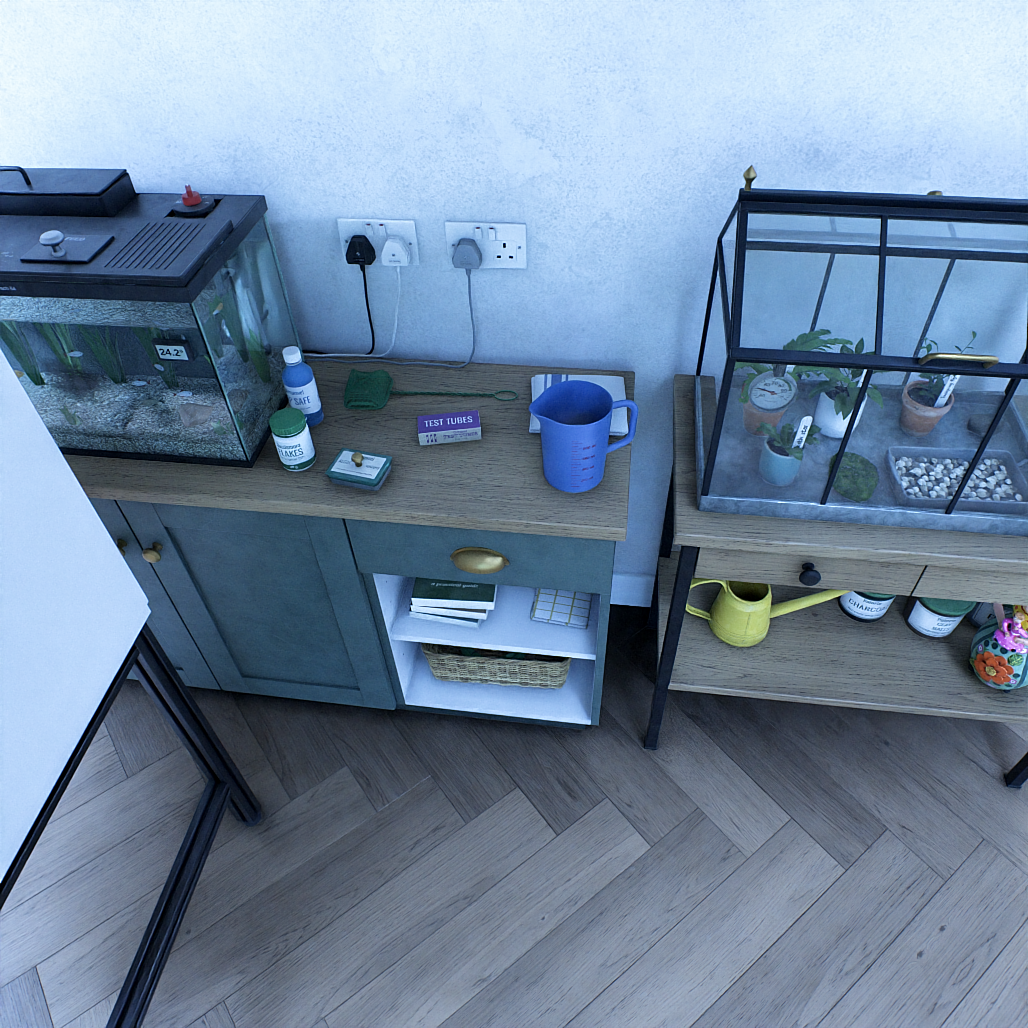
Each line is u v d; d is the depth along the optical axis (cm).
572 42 114.5
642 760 175.9
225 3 117.1
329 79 123.1
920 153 118.5
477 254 138.4
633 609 205.5
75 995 145.7
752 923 151.2
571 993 143.9
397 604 164.7
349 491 130.6
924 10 105.2
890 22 106.8
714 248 134.3
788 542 119.6
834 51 110.4
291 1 115.7
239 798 157.9
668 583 175.6
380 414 144.8
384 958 149.0
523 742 180.0
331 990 145.4
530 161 128.1
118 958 150.1
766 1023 139.3
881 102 114.2
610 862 160.4
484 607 159.3
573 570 133.2
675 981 144.6
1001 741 175.7
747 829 164.1
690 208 129.9
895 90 112.8
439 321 153.0
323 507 128.8
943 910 151.3
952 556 116.6
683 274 138.6
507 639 159.3
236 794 156.4
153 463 137.3
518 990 144.5
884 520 120.3
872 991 142.1
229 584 152.2
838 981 143.5
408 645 177.1
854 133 117.9
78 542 101.0
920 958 145.6
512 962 147.9
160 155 136.1
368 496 129.6
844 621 166.7
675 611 140.5
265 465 135.9
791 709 183.5
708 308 133.7
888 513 119.1
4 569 88.5
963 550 117.2
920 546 118.0
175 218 126.1
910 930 149.1
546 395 124.3
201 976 147.6
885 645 162.1
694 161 124.3
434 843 164.3
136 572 152.5
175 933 135.8
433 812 169.0
